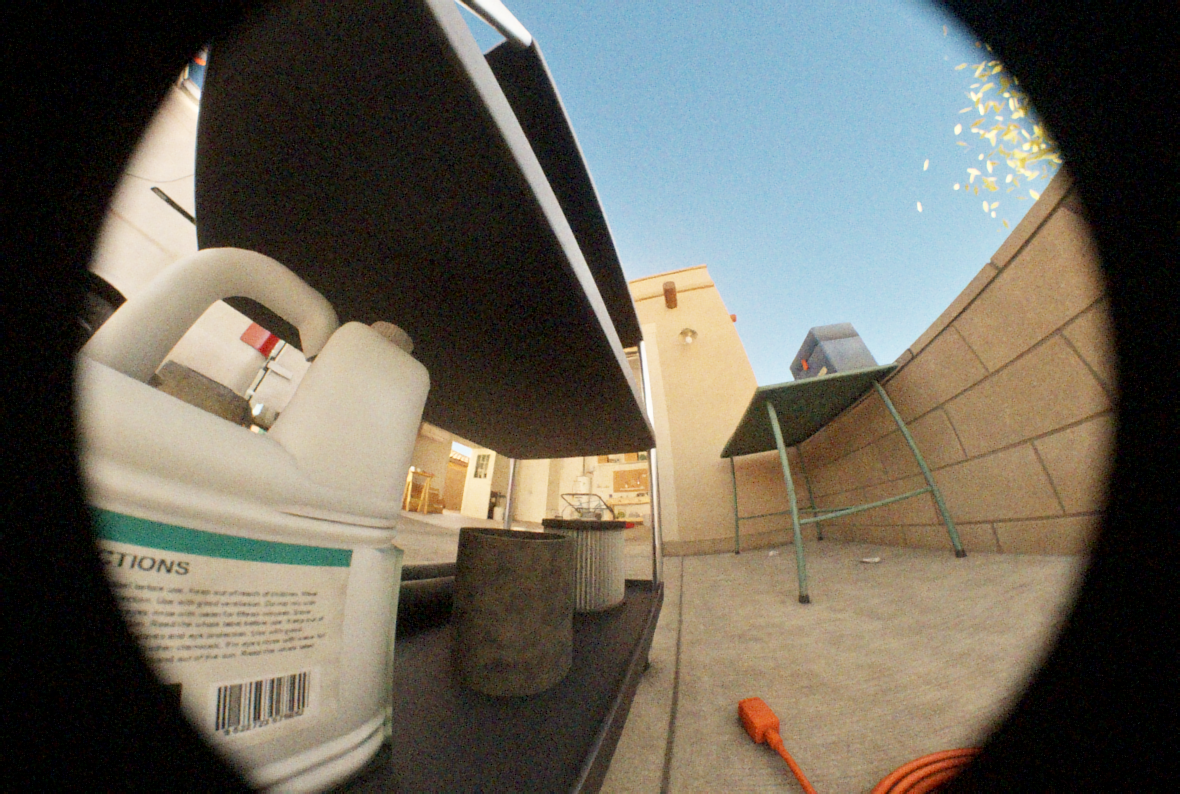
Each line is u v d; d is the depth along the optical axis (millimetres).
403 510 3318
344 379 91
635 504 7309
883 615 226
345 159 67
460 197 105
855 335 668
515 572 167
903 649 130
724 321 2245
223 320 436
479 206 112
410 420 128
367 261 130
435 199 103
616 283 541
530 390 313
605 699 115
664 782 84
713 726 144
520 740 71
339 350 92
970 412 287
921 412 469
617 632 237
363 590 71
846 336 684
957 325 302
